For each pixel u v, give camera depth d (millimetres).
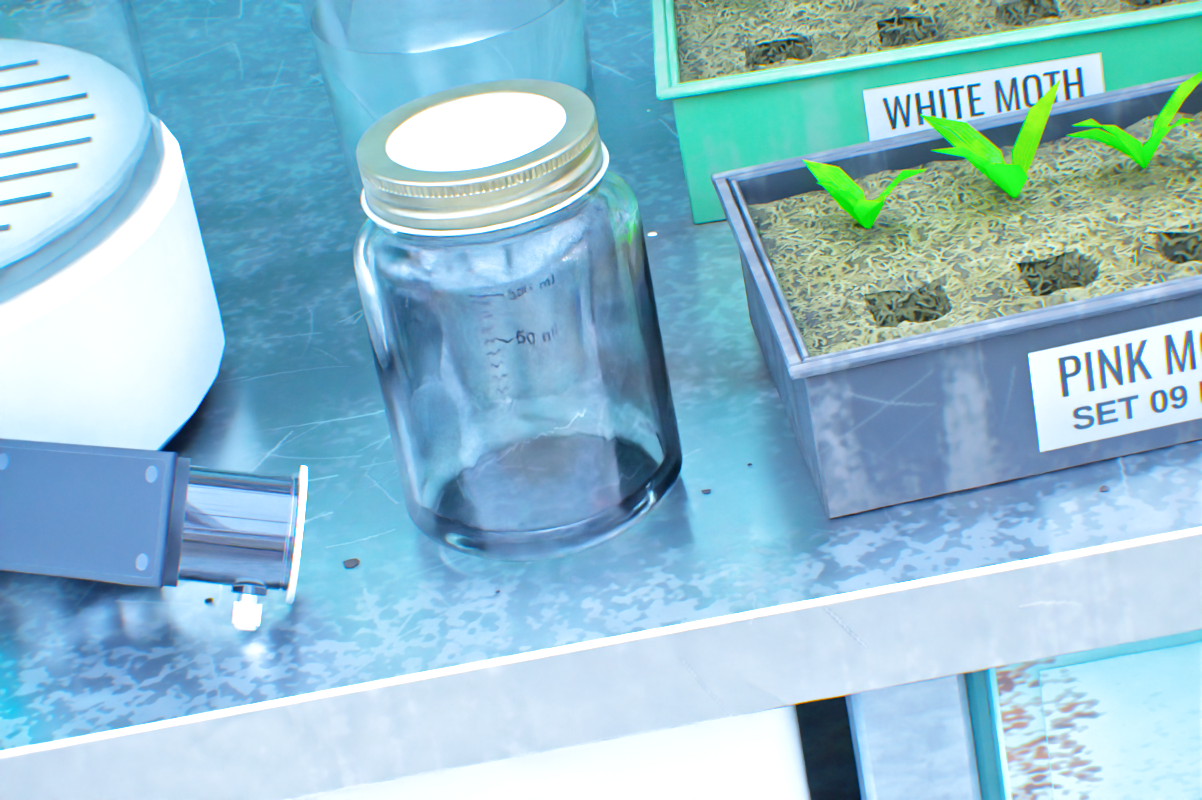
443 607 1046
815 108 1230
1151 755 1082
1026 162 1120
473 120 1042
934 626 1021
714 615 1016
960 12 1265
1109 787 1086
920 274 1085
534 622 1029
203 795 1027
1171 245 1087
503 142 1024
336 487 1123
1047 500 1042
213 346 1182
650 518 1072
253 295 1261
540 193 1010
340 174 1344
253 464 1146
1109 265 1069
